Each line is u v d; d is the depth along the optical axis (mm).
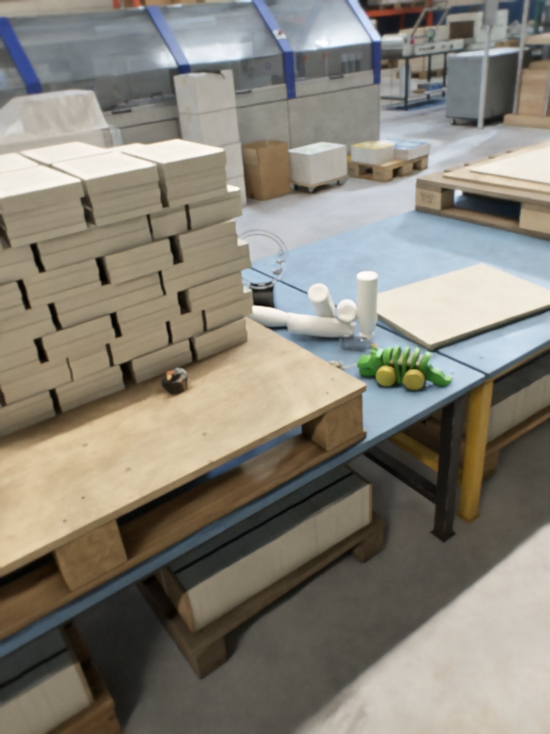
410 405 1364
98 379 1228
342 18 5948
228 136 4680
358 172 5532
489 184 2411
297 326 1661
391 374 1414
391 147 5380
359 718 1297
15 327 1089
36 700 1160
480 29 9200
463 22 9324
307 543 1502
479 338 1610
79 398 1221
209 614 1385
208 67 4813
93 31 4601
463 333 1597
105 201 1098
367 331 1637
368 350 1602
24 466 1065
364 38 5809
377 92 5897
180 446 1078
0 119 3491
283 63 5199
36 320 1106
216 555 1396
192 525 1066
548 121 6828
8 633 914
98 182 1077
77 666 1187
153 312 1246
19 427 1164
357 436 1254
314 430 1227
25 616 925
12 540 908
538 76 6821
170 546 1051
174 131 4825
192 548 1113
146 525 1075
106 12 4597
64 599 954
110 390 1252
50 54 4538
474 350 1557
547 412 1999
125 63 4839
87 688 1226
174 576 1350
